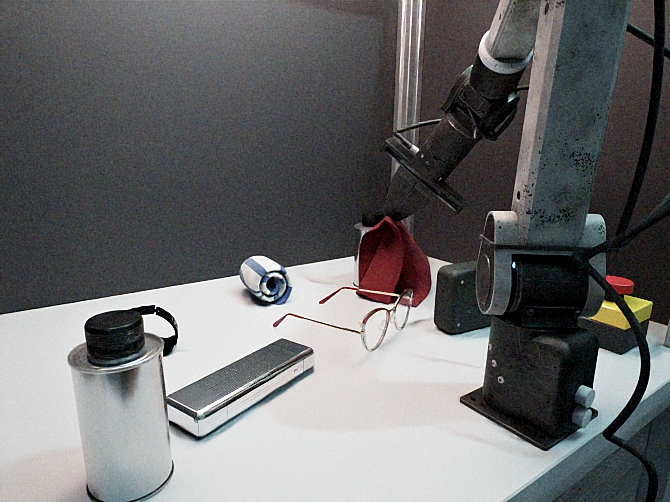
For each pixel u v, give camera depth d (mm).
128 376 287
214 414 378
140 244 715
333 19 831
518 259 383
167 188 722
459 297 570
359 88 895
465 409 424
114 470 297
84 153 645
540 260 381
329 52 840
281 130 816
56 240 646
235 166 780
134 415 295
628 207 354
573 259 367
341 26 844
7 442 365
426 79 924
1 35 565
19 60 580
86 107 635
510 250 375
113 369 280
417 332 593
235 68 745
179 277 762
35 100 599
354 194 942
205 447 365
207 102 730
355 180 936
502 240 376
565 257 383
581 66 322
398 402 434
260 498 314
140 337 303
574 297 376
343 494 319
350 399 437
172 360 507
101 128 651
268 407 422
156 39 668
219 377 424
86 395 285
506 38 468
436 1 879
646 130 340
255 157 798
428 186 666
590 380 390
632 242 650
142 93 673
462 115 625
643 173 346
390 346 551
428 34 905
